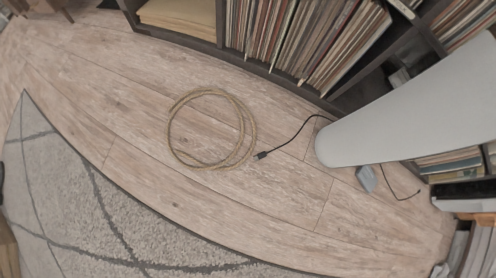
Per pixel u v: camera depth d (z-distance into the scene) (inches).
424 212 17.84
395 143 7.96
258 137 18.74
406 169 19.28
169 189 17.00
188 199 16.93
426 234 16.85
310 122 19.52
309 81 17.95
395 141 7.91
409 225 17.27
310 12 10.15
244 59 18.19
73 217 14.75
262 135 18.81
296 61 15.99
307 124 19.44
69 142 16.97
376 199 18.01
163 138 18.07
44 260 11.81
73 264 13.01
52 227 13.76
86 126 17.64
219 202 17.08
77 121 17.66
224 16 14.13
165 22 18.07
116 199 16.01
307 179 18.11
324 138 16.74
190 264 15.18
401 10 5.11
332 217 17.31
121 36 20.82
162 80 19.48
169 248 15.41
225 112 19.09
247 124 18.96
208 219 16.64
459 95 2.91
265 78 19.90
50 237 13.27
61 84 18.62
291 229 16.85
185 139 18.20
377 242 16.67
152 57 20.13
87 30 21.13
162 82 19.42
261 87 20.01
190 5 17.23
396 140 7.80
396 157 8.62
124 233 15.26
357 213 17.51
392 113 7.81
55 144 16.44
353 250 16.42
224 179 17.61
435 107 4.54
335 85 16.55
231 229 16.56
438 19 3.66
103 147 17.31
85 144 17.16
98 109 18.22
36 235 12.66
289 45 14.53
